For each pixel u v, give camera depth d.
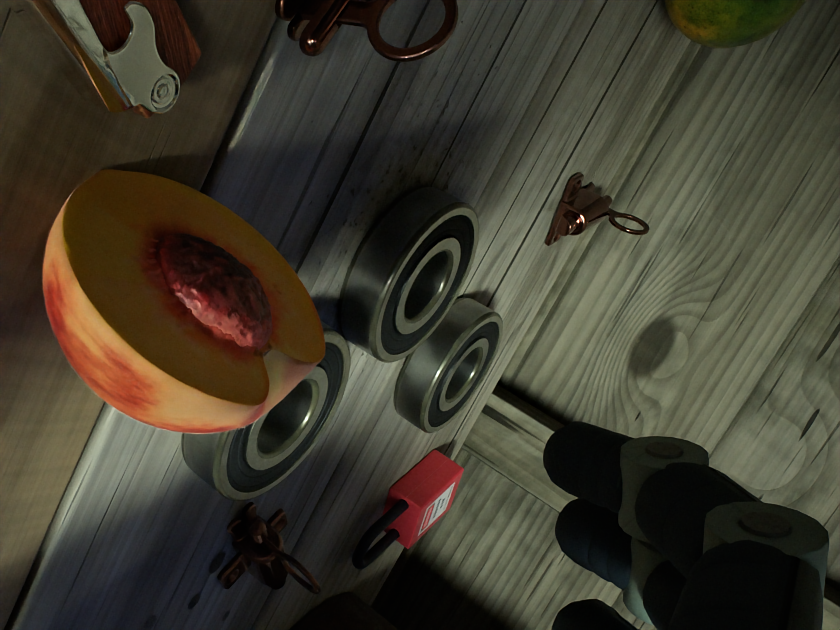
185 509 0.322
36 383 0.222
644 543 0.128
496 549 0.624
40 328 0.213
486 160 0.372
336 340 0.301
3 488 0.234
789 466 0.531
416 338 0.362
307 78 0.246
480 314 0.418
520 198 0.429
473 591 0.632
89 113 0.191
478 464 0.636
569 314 0.605
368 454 0.448
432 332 0.371
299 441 0.321
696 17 0.406
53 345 0.220
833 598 0.484
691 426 0.556
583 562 0.139
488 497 0.630
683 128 0.570
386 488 0.502
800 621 0.082
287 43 0.231
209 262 0.191
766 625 0.081
